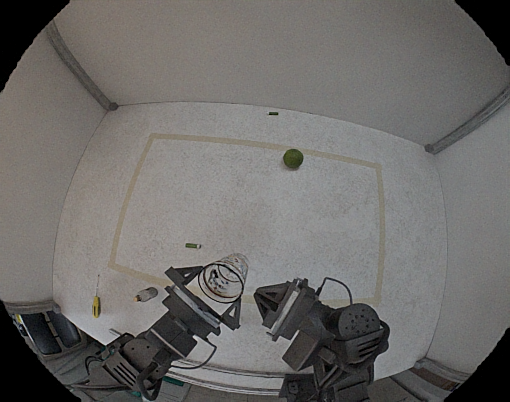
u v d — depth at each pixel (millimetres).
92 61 375
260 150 615
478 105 298
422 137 624
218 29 352
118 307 420
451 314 361
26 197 302
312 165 604
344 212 556
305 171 596
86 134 590
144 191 553
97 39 282
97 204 528
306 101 620
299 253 512
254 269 493
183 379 339
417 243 526
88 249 472
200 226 526
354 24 276
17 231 244
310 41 367
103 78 486
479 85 222
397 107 519
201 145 615
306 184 581
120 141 618
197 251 502
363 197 575
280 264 500
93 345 878
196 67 500
